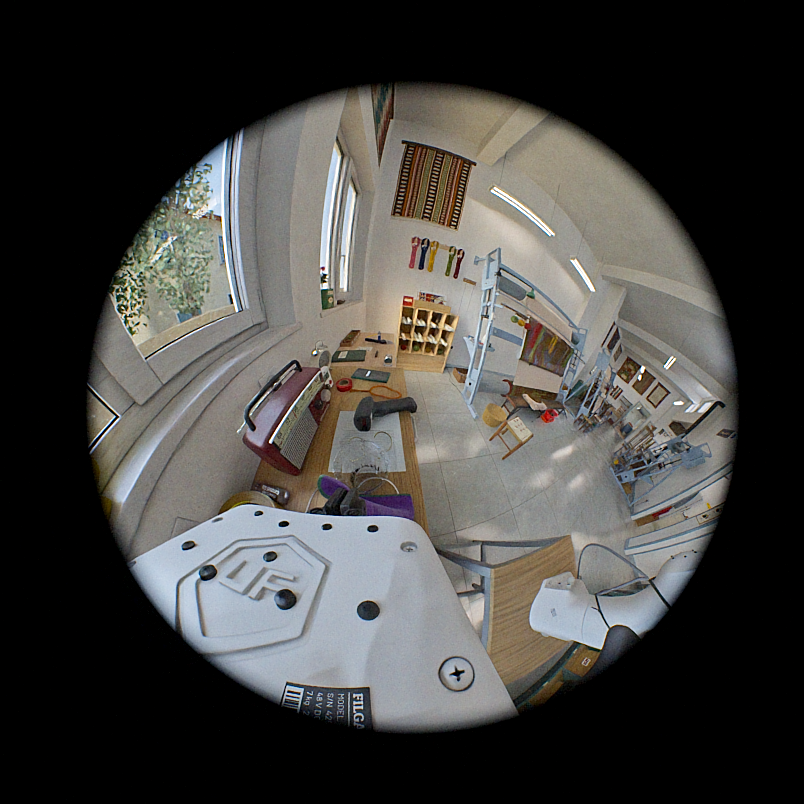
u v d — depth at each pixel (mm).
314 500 214
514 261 1136
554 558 147
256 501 127
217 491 84
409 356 2034
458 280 1461
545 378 1789
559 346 1350
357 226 673
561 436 1669
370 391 476
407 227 881
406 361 2089
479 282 1467
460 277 1427
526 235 756
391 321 1848
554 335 1365
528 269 1181
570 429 1881
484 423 1608
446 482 1042
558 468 1192
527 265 1134
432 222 832
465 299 1674
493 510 873
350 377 532
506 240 908
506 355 2454
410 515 207
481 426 1563
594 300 1087
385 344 995
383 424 394
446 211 700
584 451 1464
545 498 916
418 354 1998
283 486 210
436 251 1116
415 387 1903
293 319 351
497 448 1355
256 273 168
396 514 171
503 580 142
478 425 1568
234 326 168
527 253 981
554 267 1011
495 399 2044
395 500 250
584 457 1354
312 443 307
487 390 1721
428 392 1868
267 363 265
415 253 1128
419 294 1489
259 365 234
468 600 353
